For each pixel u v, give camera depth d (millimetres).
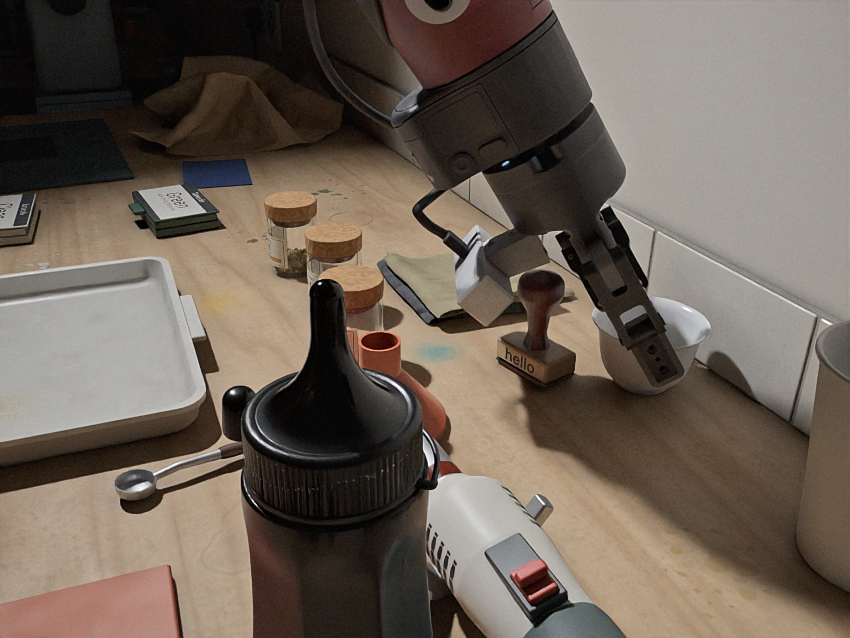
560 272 713
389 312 640
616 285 447
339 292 174
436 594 358
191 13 2355
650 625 366
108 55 1529
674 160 573
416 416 187
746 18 492
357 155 1031
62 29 1480
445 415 501
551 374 535
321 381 178
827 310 475
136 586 372
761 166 501
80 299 644
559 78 435
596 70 637
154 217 771
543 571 286
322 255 604
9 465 458
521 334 566
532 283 522
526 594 285
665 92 569
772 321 505
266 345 590
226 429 204
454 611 356
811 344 482
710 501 442
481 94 431
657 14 563
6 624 352
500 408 521
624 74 607
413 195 894
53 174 931
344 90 500
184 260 726
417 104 445
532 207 466
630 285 447
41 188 895
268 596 195
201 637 357
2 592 378
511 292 482
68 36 1489
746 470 467
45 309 628
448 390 539
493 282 472
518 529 318
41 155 995
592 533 419
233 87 1082
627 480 457
